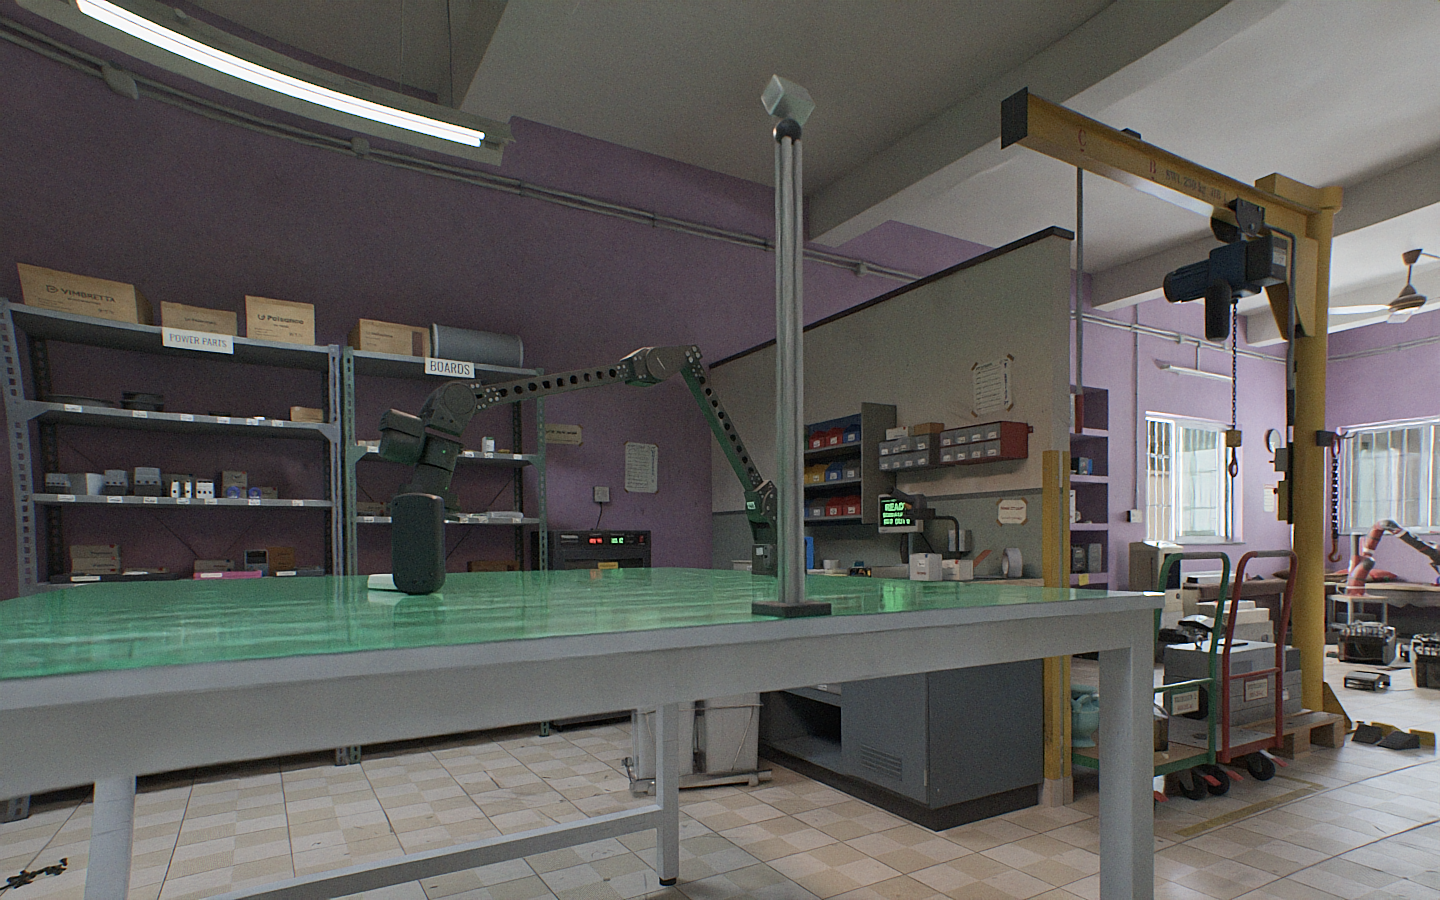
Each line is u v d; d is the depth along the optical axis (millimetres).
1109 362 7355
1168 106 4436
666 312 4961
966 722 2779
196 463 3704
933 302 3453
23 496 3085
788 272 788
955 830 2753
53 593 1317
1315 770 3451
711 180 5120
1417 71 4408
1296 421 4259
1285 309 4205
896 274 5966
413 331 3804
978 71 4069
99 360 3538
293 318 3544
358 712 574
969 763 2789
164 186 3655
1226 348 8326
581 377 1463
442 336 3940
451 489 4298
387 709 584
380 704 581
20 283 3445
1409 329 8450
